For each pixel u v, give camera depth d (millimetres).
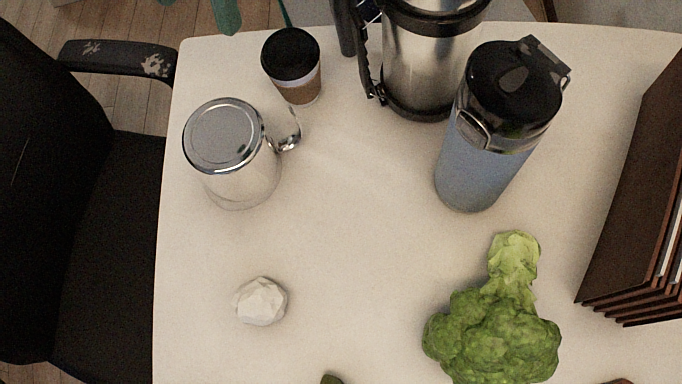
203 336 561
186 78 668
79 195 853
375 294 561
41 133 720
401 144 612
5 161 667
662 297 369
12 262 690
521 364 412
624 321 495
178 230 603
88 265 859
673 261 370
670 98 475
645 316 442
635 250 416
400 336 544
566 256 552
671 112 457
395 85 558
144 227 870
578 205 569
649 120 533
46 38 1659
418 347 538
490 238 568
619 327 519
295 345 550
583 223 562
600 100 607
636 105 601
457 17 411
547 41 640
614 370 504
